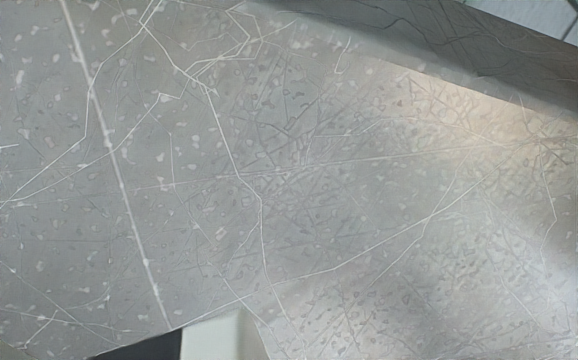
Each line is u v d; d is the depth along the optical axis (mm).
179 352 77
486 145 213
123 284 221
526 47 231
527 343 256
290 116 200
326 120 202
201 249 218
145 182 205
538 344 257
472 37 220
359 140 207
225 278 225
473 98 205
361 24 197
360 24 197
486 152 215
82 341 229
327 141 206
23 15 178
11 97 187
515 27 239
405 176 215
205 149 202
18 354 95
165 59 188
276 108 199
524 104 209
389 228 223
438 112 206
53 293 219
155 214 210
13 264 212
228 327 77
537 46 235
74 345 230
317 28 190
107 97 191
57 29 180
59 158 197
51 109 190
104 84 189
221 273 223
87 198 205
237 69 192
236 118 199
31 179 199
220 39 187
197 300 227
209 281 224
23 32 180
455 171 216
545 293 245
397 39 199
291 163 208
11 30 179
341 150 208
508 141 214
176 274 221
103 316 225
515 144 215
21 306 220
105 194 205
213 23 185
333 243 223
